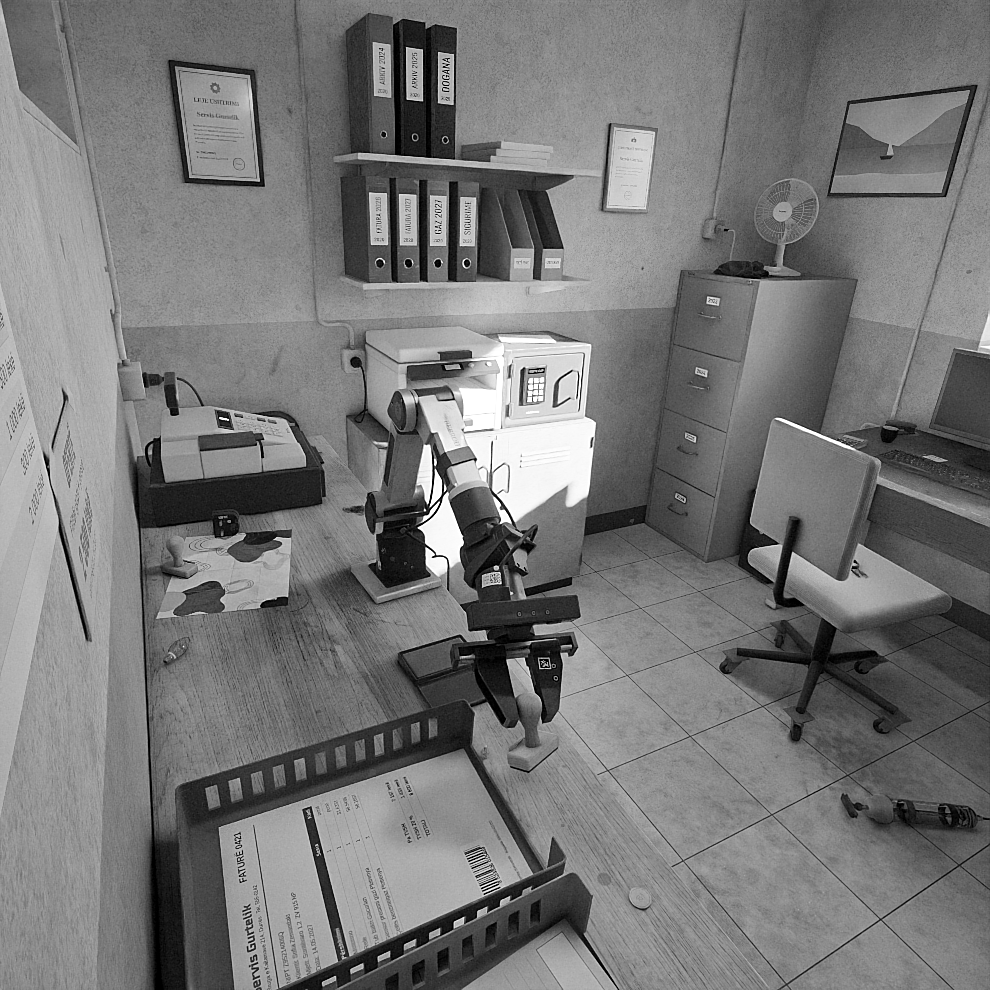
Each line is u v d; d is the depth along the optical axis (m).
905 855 1.756
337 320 2.424
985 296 2.509
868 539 3.085
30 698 0.327
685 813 1.851
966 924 1.588
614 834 0.750
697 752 2.064
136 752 0.716
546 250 2.396
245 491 1.437
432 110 2.056
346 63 2.135
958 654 2.590
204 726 0.877
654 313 3.088
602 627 2.664
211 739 0.857
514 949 0.625
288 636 1.065
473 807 0.770
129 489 1.306
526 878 0.627
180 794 0.712
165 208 2.054
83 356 0.851
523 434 2.482
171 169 2.024
